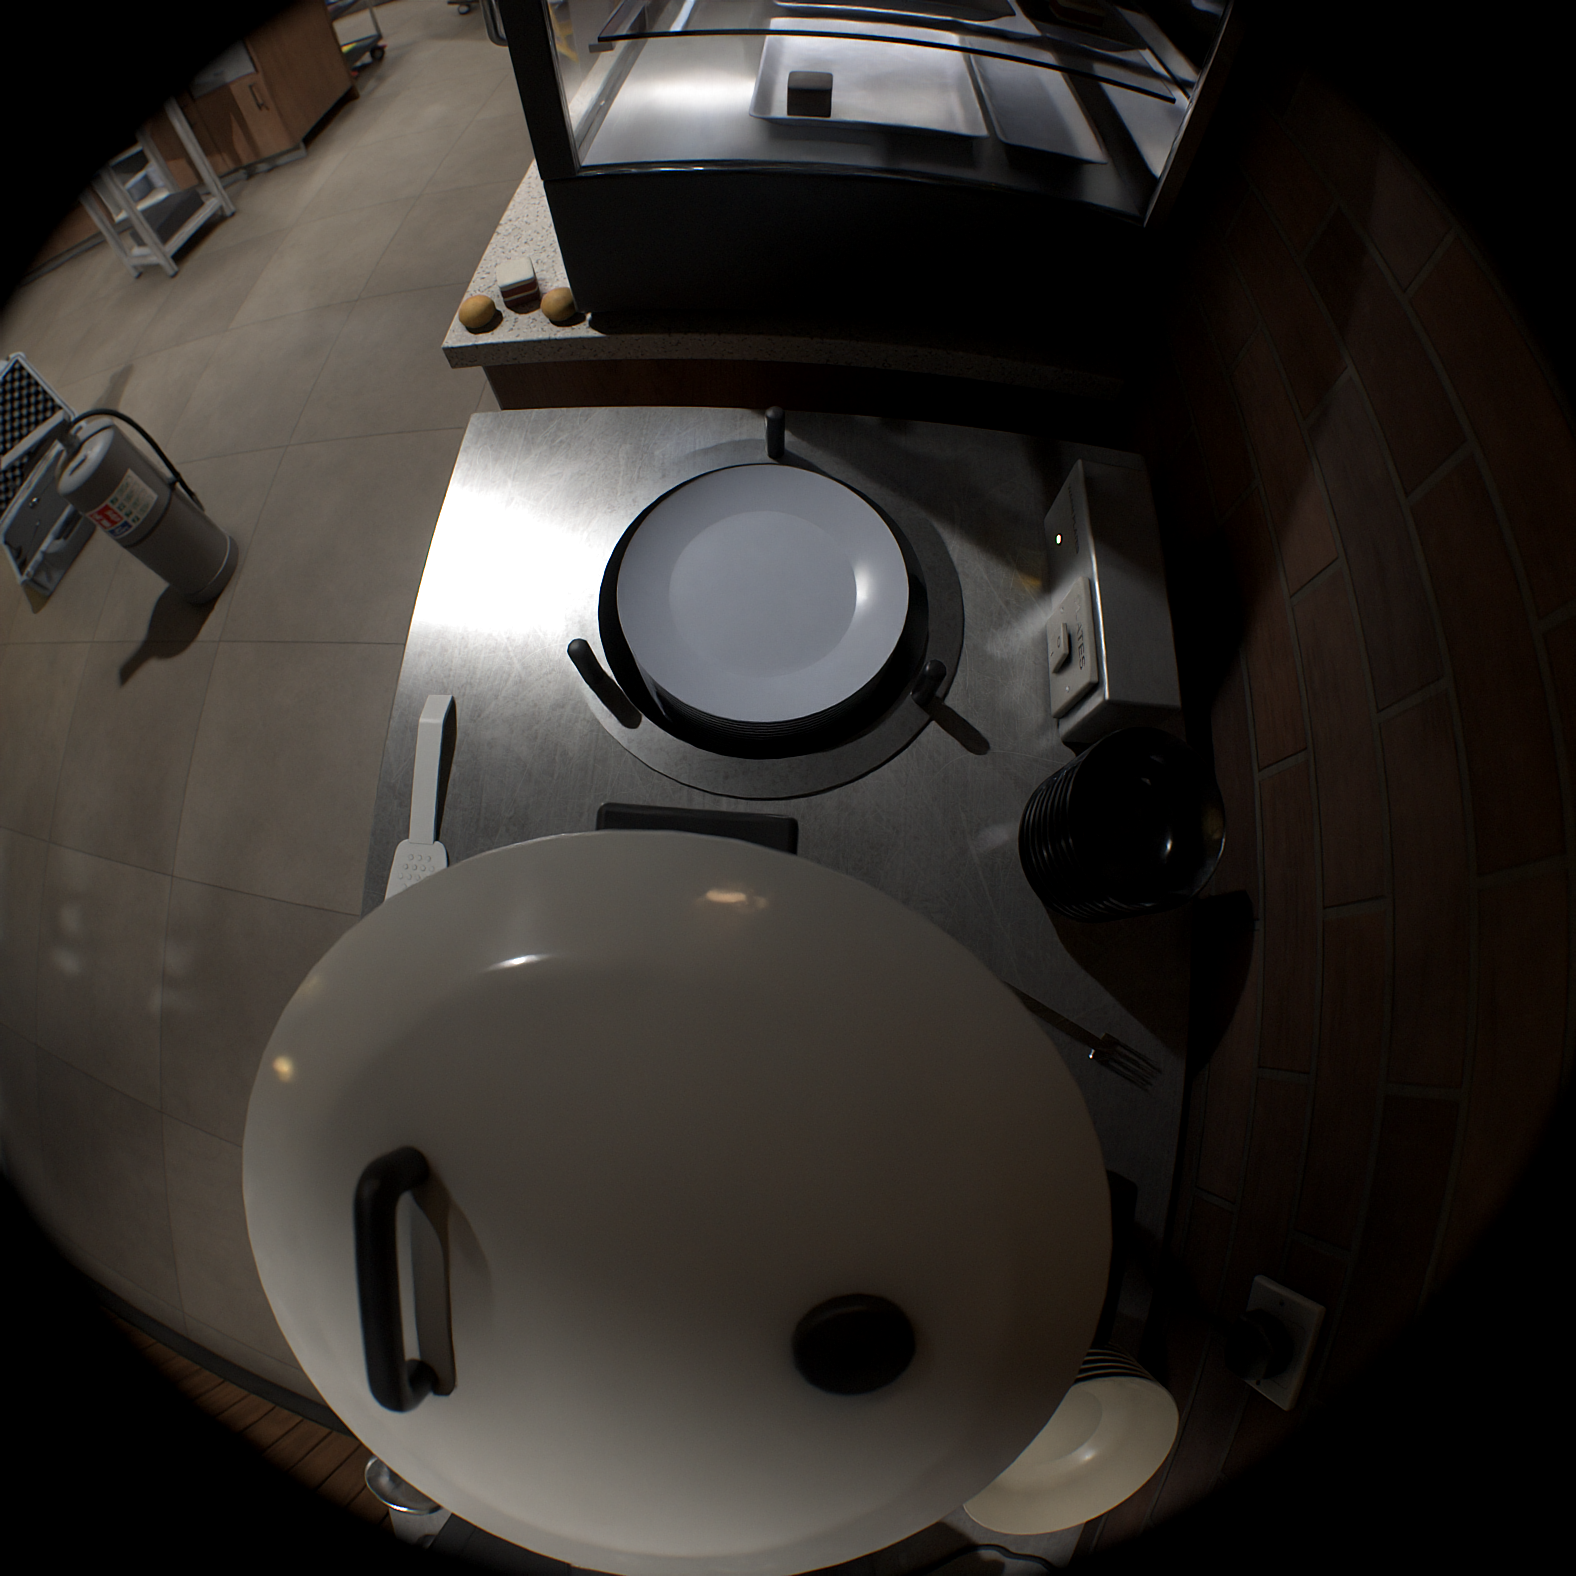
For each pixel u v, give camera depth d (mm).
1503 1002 233
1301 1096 395
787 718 582
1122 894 449
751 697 593
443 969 264
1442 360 274
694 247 630
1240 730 550
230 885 1455
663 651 604
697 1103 246
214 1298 1156
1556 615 217
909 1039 258
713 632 615
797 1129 244
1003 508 667
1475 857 275
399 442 1768
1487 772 271
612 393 829
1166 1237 516
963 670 624
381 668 1593
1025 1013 277
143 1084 1309
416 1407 187
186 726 1560
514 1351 214
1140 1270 482
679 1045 252
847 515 636
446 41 2645
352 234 2069
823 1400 211
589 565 648
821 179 543
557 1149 240
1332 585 422
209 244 2162
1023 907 572
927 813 593
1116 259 577
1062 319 670
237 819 1497
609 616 685
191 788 1517
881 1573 386
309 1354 219
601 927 270
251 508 1730
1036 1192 243
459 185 2117
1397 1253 248
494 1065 249
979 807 593
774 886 286
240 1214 1237
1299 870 450
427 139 2254
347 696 1576
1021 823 534
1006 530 661
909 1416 208
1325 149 317
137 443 1839
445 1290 221
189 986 1386
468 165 2159
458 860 583
